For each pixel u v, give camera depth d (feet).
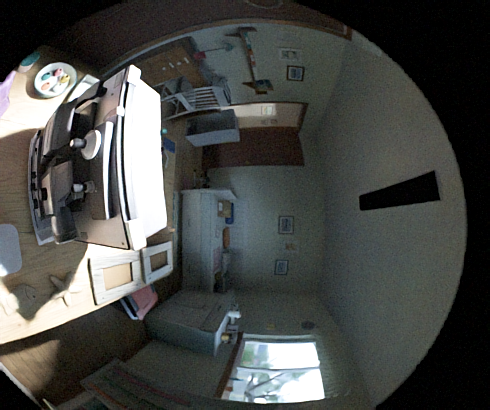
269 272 9.479
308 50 1.767
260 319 6.494
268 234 9.496
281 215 9.215
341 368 1.966
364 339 2.308
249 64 3.266
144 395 1.918
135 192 0.624
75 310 0.855
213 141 8.325
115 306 2.854
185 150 7.947
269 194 9.419
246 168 9.825
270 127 8.776
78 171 0.561
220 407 1.795
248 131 9.150
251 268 9.852
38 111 0.395
